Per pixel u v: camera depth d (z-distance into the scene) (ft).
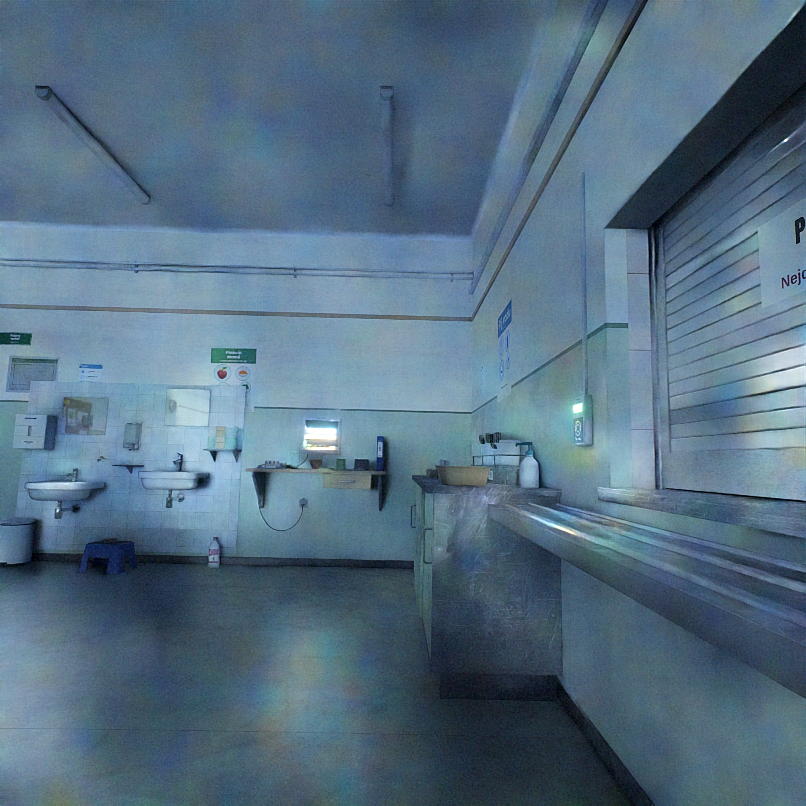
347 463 15.157
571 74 6.880
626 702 4.899
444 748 5.525
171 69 9.464
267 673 7.338
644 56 4.883
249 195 13.850
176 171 12.797
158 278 15.753
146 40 8.832
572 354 6.633
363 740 5.642
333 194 13.679
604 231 5.710
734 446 4.263
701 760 3.720
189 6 8.148
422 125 10.813
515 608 6.736
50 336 15.510
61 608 10.244
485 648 6.675
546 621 6.721
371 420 15.312
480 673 6.720
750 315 4.114
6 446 15.118
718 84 3.724
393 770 5.111
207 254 15.857
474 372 15.022
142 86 9.917
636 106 5.016
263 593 11.699
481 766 5.217
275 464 14.606
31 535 14.322
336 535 14.913
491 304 12.546
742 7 3.492
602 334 5.676
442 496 6.895
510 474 8.195
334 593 11.845
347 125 10.874
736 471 4.206
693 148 4.279
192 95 10.117
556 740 5.750
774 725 3.029
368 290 15.776
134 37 8.778
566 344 6.879
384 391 15.417
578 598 6.207
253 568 14.352
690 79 4.088
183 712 6.173
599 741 5.449
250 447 15.184
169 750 5.374
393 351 15.562
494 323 12.087
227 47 8.923
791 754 2.901
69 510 14.543
